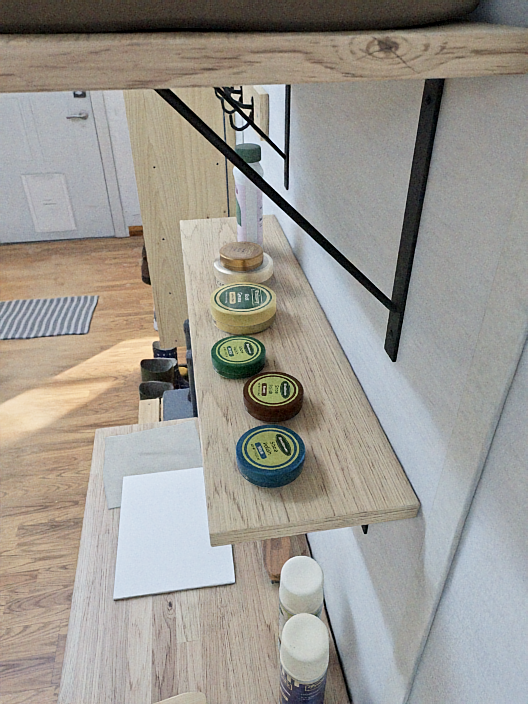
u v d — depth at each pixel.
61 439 2.512
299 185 0.823
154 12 0.263
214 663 0.855
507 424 0.329
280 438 0.510
